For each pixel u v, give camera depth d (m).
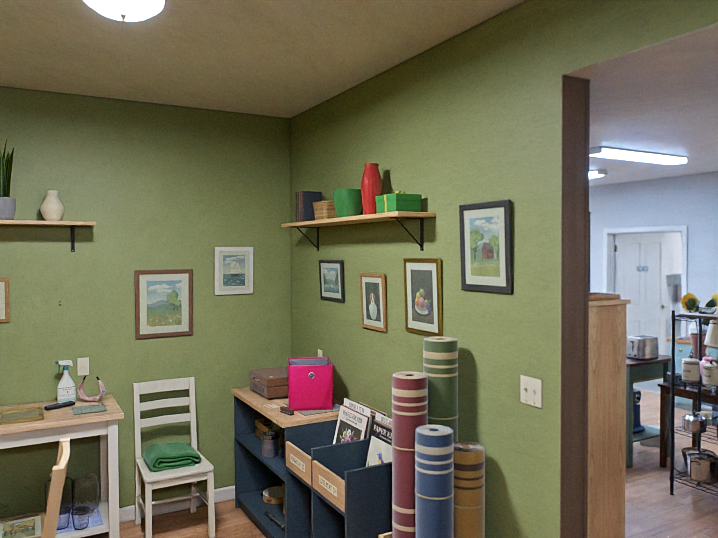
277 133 4.575
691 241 7.157
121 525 4.027
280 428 4.103
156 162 4.149
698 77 2.351
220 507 4.304
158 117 4.149
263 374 4.104
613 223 8.096
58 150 3.854
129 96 3.954
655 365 5.261
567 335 2.343
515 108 2.524
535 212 2.435
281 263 4.612
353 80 3.607
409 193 3.223
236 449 4.281
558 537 2.357
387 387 3.450
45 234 3.828
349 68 3.369
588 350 2.399
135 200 4.087
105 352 4.014
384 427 3.162
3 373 3.730
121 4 2.258
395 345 3.369
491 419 2.685
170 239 4.205
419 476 2.515
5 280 3.700
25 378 3.789
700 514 4.155
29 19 2.640
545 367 2.402
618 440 2.551
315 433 3.538
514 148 2.533
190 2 2.467
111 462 3.543
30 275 3.791
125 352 4.075
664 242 8.705
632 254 8.371
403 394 2.638
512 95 2.538
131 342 4.093
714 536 3.835
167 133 4.181
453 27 2.757
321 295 4.158
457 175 2.866
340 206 3.512
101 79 3.562
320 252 4.196
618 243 8.218
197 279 4.302
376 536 2.886
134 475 4.119
